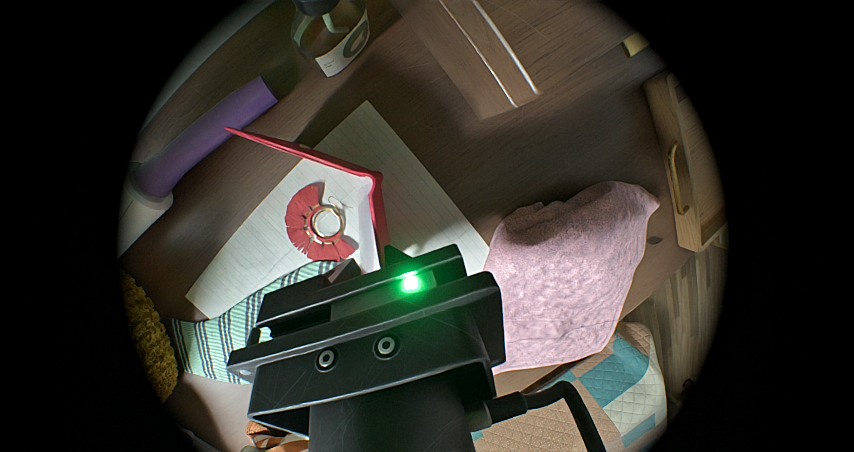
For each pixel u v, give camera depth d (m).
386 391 0.069
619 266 0.211
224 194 0.185
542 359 0.271
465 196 0.211
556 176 0.215
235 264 0.203
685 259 0.270
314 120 0.179
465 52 0.136
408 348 0.073
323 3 0.095
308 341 0.079
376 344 0.076
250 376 0.086
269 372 0.078
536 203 0.212
